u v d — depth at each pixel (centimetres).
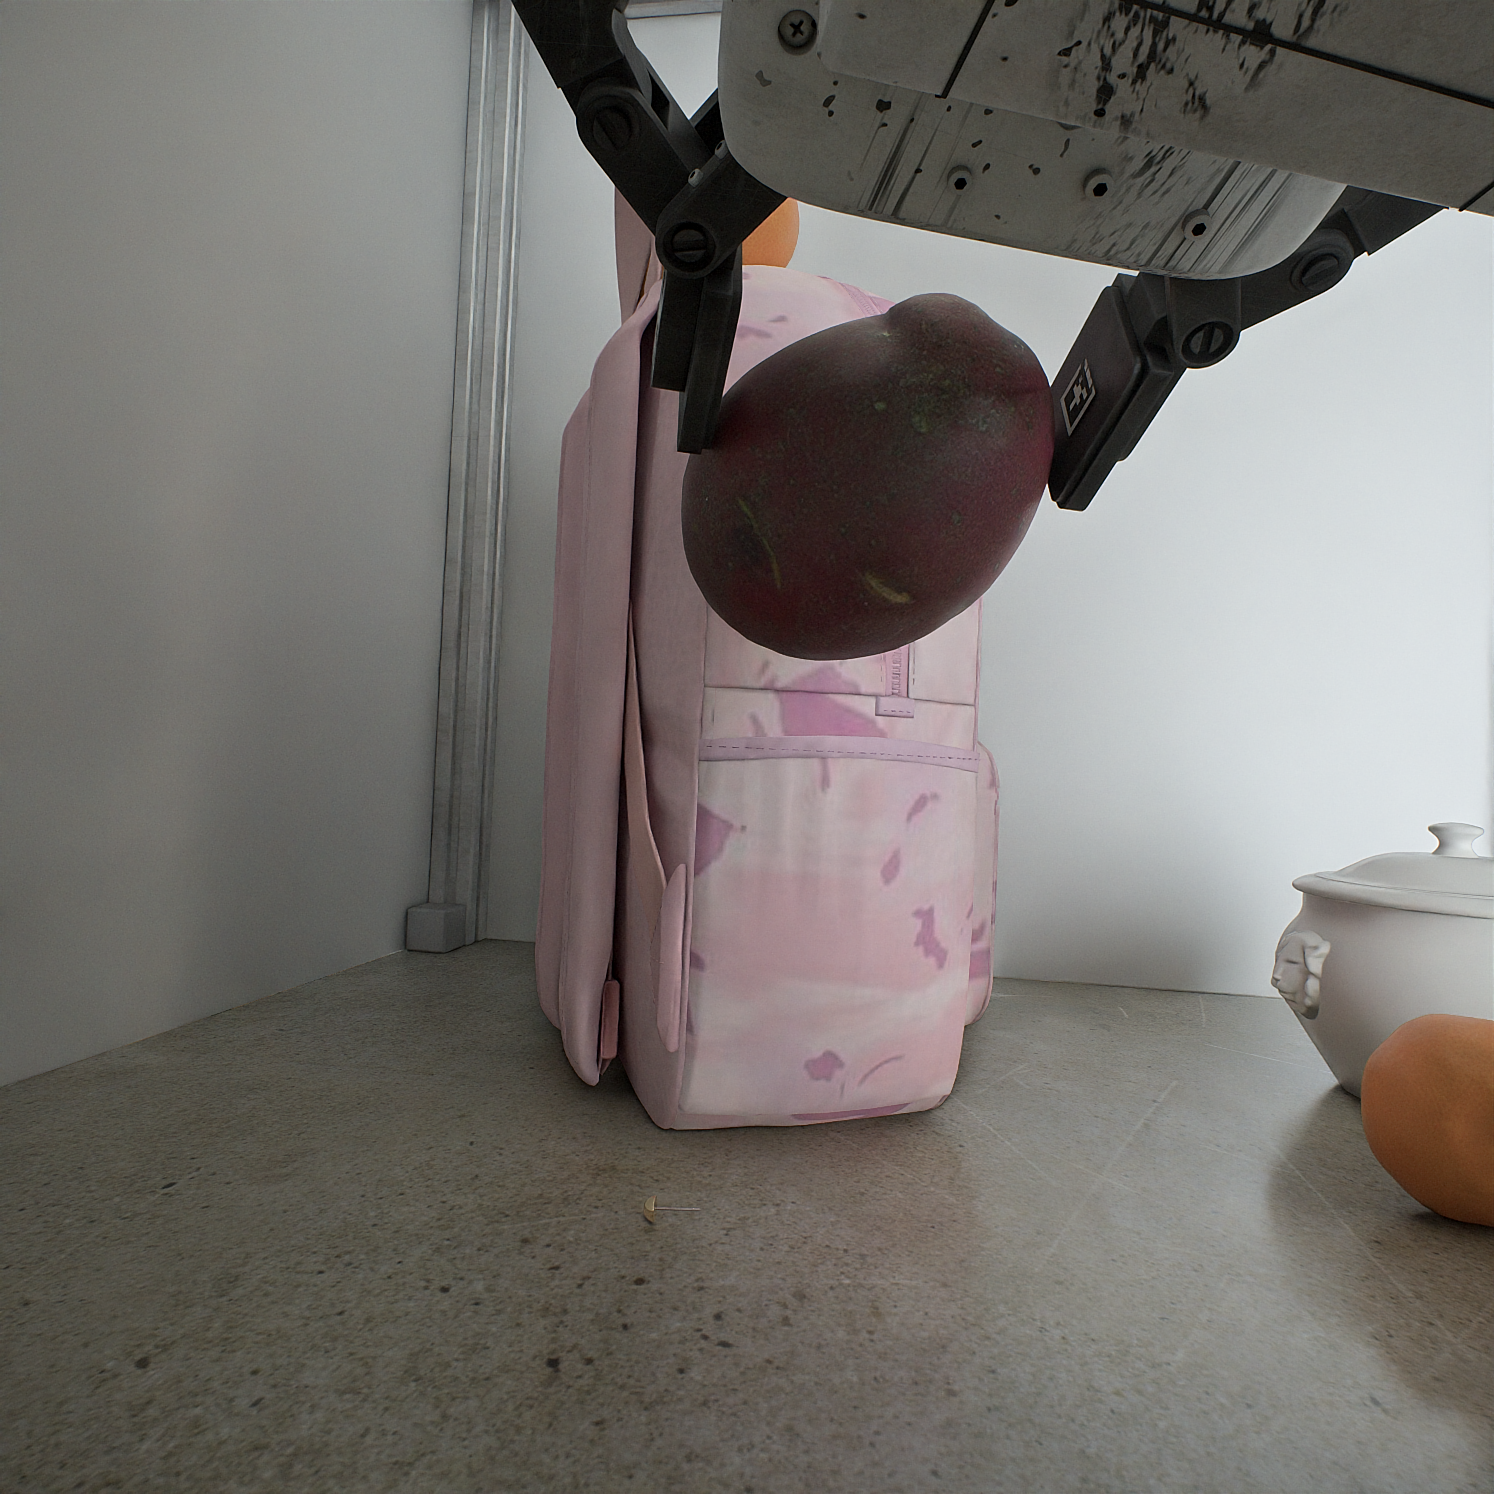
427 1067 40.1
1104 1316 23.7
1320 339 61.2
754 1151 32.9
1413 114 9.9
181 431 42.9
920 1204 29.4
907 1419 19.6
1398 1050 30.5
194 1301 22.6
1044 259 64.0
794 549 21.0
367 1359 20.8
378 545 58.7
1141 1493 17.9
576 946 37.4
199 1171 29.5
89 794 38.9
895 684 33.0
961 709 34.6
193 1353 20.7
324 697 54.0
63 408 37.0
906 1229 27.8
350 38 53.8
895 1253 26.4
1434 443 60.1
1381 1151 30.2
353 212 54.8
